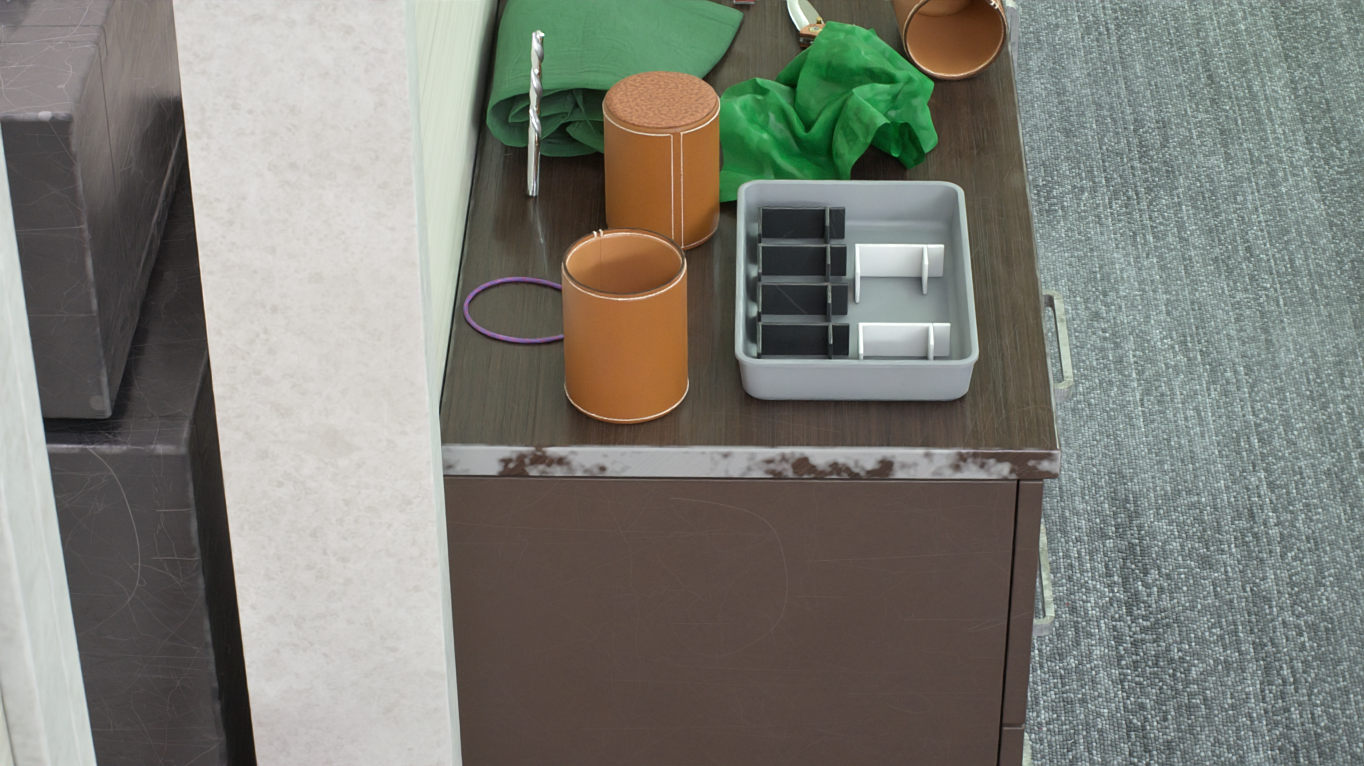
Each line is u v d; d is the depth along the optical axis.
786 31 2.770
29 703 0.966
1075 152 4.144
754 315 2.411
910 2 2.669
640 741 2.441
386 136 2.026
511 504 2.315
